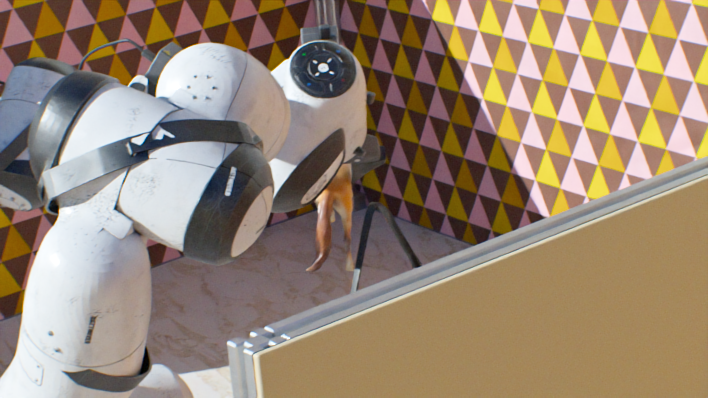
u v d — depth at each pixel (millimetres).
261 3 3237
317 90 2032
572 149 2939
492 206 3126
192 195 1653
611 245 1460
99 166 1663
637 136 2821
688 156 2752
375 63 3264
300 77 2037
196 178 1654
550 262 1424
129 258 1669
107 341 1695
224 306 3048
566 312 1446
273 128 1804
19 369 1769
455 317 1377
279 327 1316
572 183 2960
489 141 3087
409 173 3275
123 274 1662
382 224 3318
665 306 1513
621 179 2873
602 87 2850
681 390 1547
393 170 3308
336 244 3250
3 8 2947
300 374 1301
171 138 1666
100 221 1676
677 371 1539
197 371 2834
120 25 3080
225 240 1659
